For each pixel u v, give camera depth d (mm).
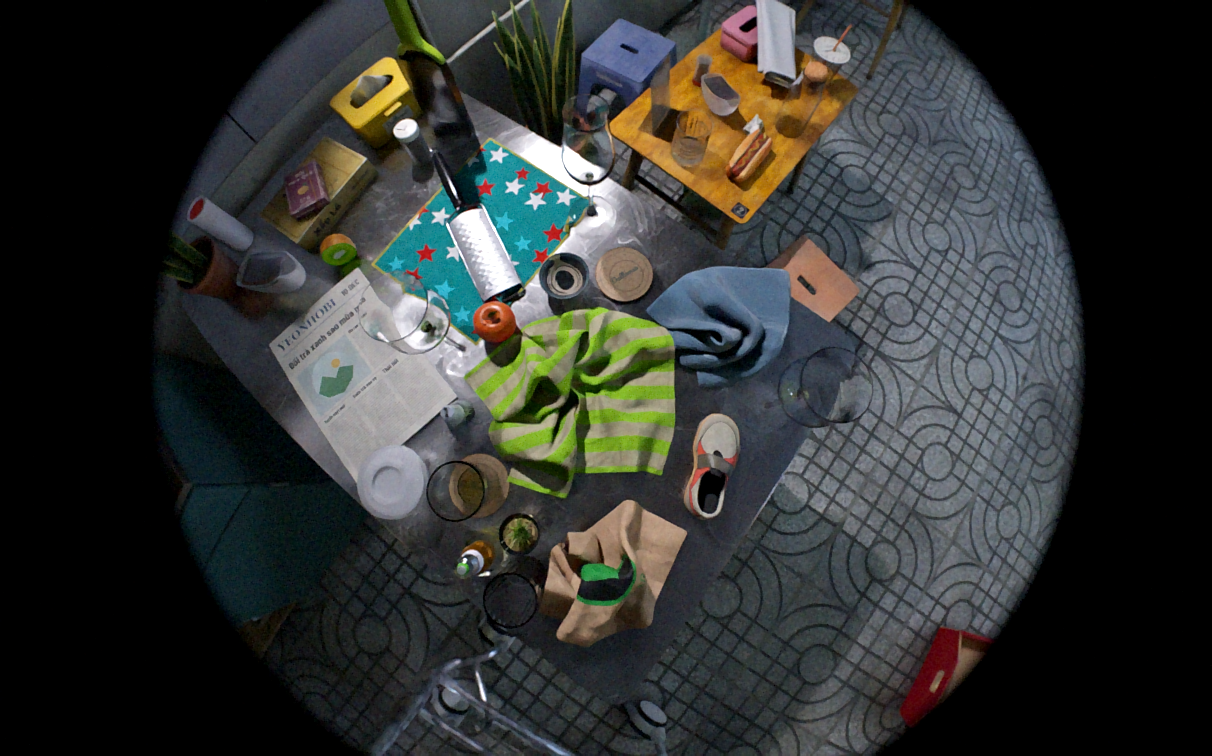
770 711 1146
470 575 451
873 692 1151
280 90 678
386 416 593
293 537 889
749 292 638
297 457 884
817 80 819
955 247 1482
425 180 683
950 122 1622
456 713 1055
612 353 608
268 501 732
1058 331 1416
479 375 610
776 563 1244
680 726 1138
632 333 595
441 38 918
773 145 982
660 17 1638
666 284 645
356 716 1120
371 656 1169
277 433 903
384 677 1156
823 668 1173
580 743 1125
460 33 952
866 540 1258
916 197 1526
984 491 1287
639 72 1240
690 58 1041
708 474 576
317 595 1205
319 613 1193
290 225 622
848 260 1461
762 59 967
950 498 1283
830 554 1249
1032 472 1298
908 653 1176
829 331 631
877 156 1564
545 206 671
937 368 1379
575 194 676
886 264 1460
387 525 566
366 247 656
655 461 587
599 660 531
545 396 584
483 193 676
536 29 973
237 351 618
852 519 1272
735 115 1000
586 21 1300
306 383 602
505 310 580
